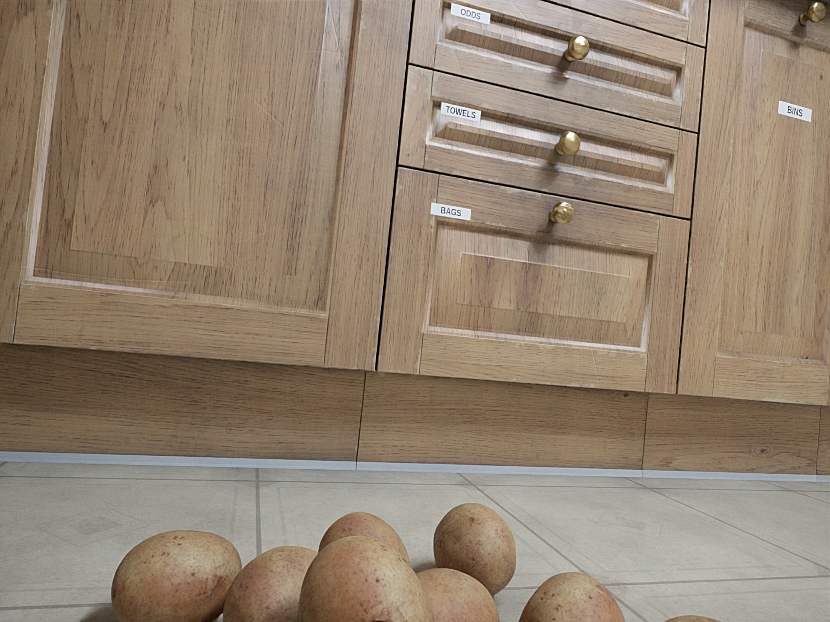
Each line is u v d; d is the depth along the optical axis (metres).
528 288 0.814
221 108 0.694
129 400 0.721
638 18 0.868
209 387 0.749
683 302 0.896
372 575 0.267
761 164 0.939
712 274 0.907
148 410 0.728
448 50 0.778
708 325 0.905
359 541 0.286
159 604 0.327
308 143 0.724
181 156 0.680
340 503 0.650
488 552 0.427
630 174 0.870
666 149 0.883
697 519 0.731
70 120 0.650
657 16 0.878
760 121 0.938
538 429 0.889
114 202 0.659
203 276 0.690
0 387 0.681
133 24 0.665
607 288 0.852
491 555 0.426
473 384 0.858
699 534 0.670
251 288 0.708
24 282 0.633
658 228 0.878
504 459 0.872
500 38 0.802
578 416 0.910
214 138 0.691
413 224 0.763
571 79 0.834
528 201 0.813
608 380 0.851
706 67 0.905
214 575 0.349
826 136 0.980
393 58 0.755
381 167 0.750
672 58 0.886
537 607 0.330
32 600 0.382
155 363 0.730
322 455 0.792
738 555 0.611
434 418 0.840
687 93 0.894
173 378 0.736
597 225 0.846
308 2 0.724
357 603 0.258
